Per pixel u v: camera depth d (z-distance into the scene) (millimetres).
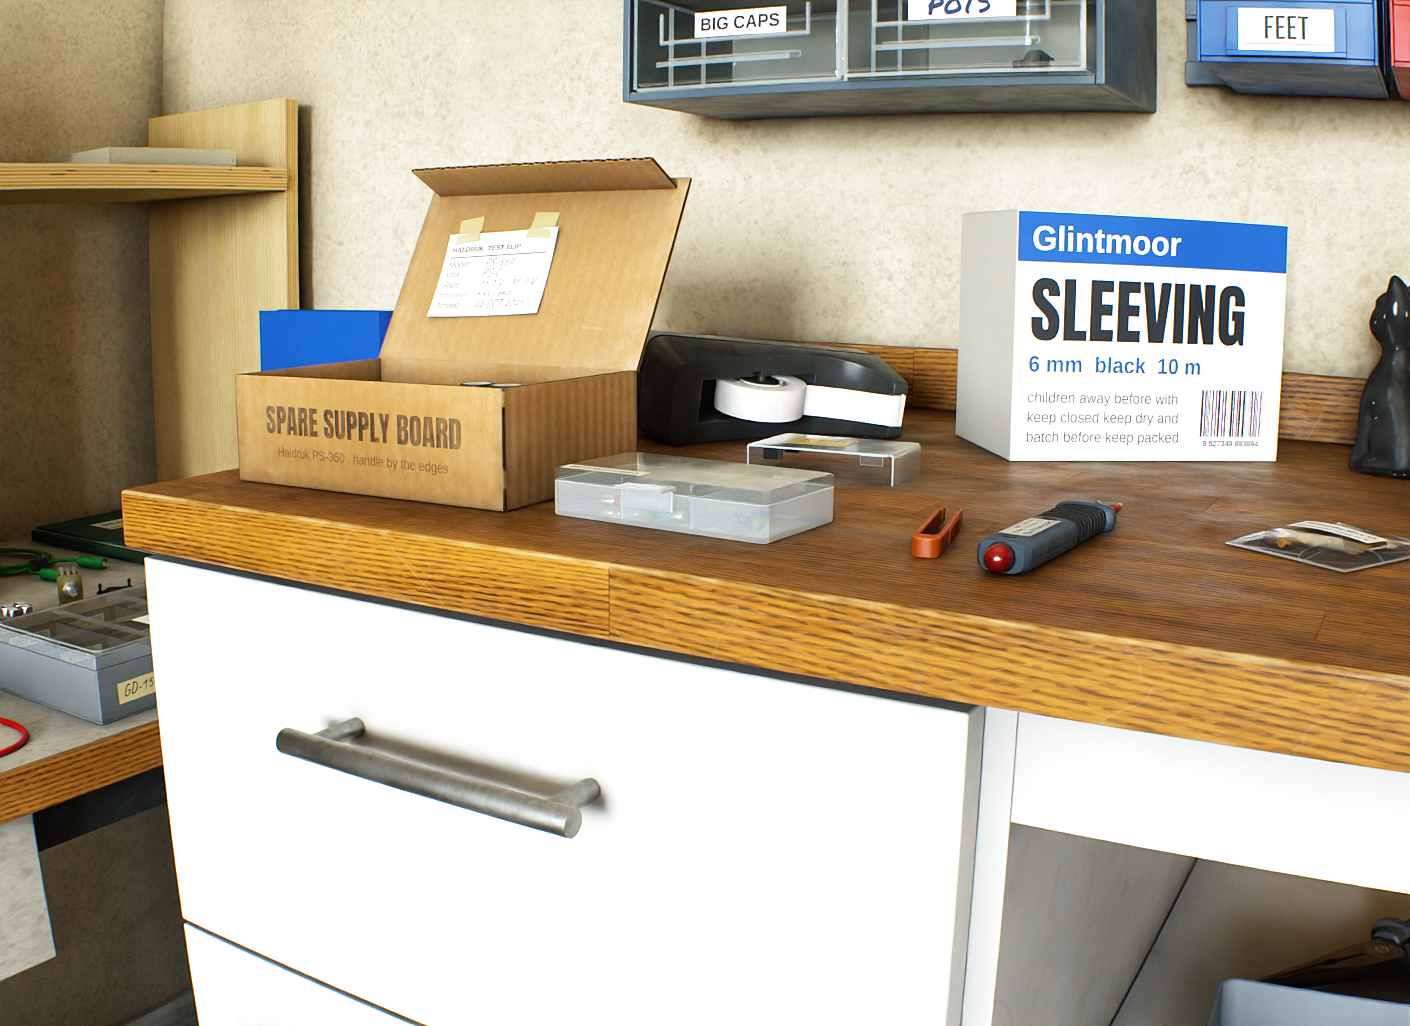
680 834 510
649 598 490
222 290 1331
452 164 1211
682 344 803
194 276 1351
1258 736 386
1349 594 455
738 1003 510
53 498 1353
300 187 1315
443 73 1200
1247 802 418
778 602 463
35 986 1365
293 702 612
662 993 529
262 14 1309
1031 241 728
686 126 1082
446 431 597
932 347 1008
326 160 1291
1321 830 406
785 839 487
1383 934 736
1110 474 712
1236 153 870
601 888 535
